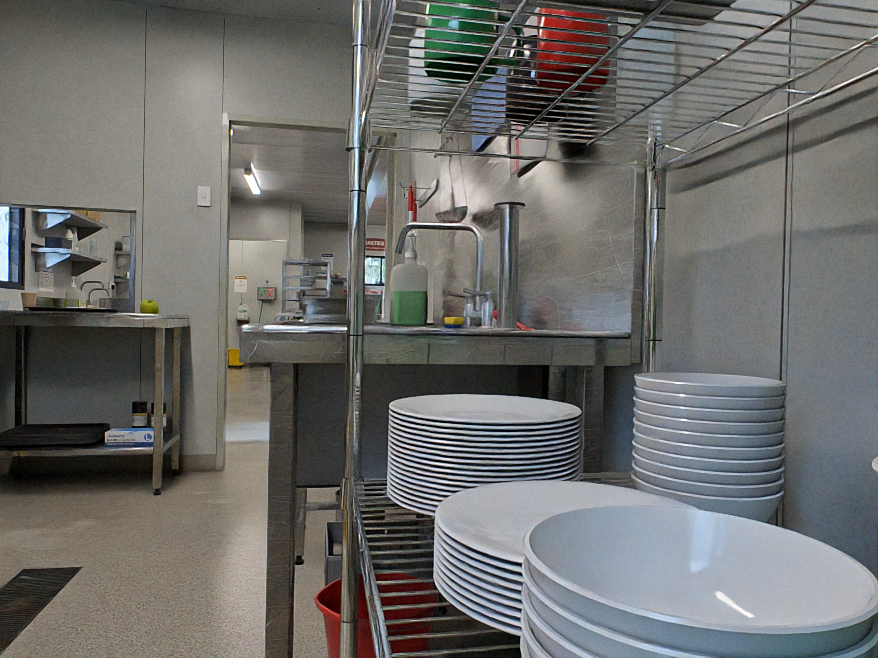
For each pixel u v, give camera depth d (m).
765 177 0.791
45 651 1.744
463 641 1.847
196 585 2.189
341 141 6.469
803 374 0.723
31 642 1.789
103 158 3.661
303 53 3.858
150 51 3.699
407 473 0.701
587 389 1.097
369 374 1.273
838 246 0.678
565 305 1.365
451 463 0.671
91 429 3.502
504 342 1.036
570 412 0.744
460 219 2.259
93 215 6.144
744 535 0.343
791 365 0.741
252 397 7.248
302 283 10.142
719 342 0.875
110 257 7.472
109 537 2.638
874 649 0.247
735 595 0.333
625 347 1.075
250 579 2.249
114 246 7.609
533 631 0.284
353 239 0.886
